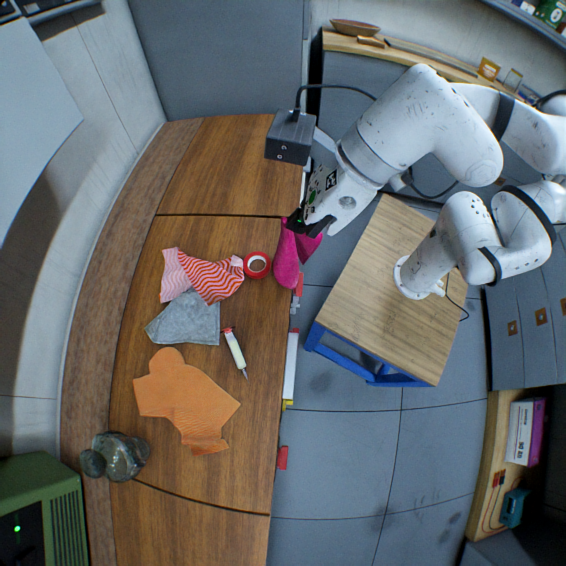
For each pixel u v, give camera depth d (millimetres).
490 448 799
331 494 839
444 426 939
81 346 487
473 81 603
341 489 848
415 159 209
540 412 655
